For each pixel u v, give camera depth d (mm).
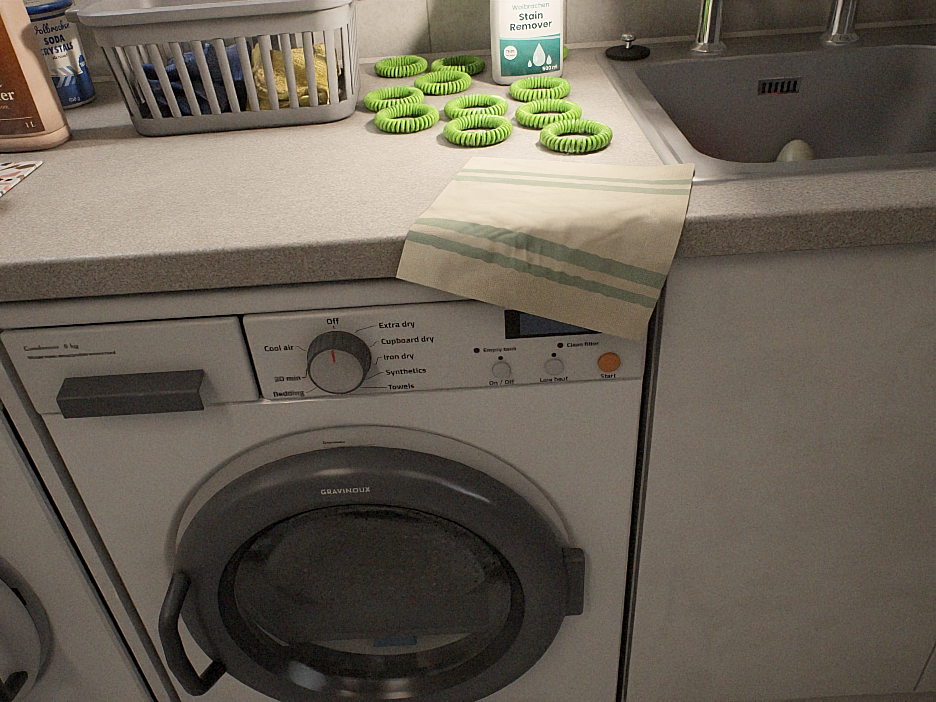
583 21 1104
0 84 826
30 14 938
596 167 721
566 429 771
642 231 621
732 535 864
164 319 710
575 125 799
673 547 873
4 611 863
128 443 770
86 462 784
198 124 880
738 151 1082
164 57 1121
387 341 699
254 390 729
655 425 770
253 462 801
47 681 998
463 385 729
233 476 812
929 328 709
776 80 1031
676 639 972
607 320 647
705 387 744
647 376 775
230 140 862
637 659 995
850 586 919
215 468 795
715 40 1029
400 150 798
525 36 938
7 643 879
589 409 756
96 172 801
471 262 623
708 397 751
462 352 708
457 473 763
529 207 651
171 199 724
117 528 839
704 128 1065
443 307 681
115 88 1093
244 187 738
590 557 880
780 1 1093
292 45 1001
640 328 649
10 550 856
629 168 713
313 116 882
